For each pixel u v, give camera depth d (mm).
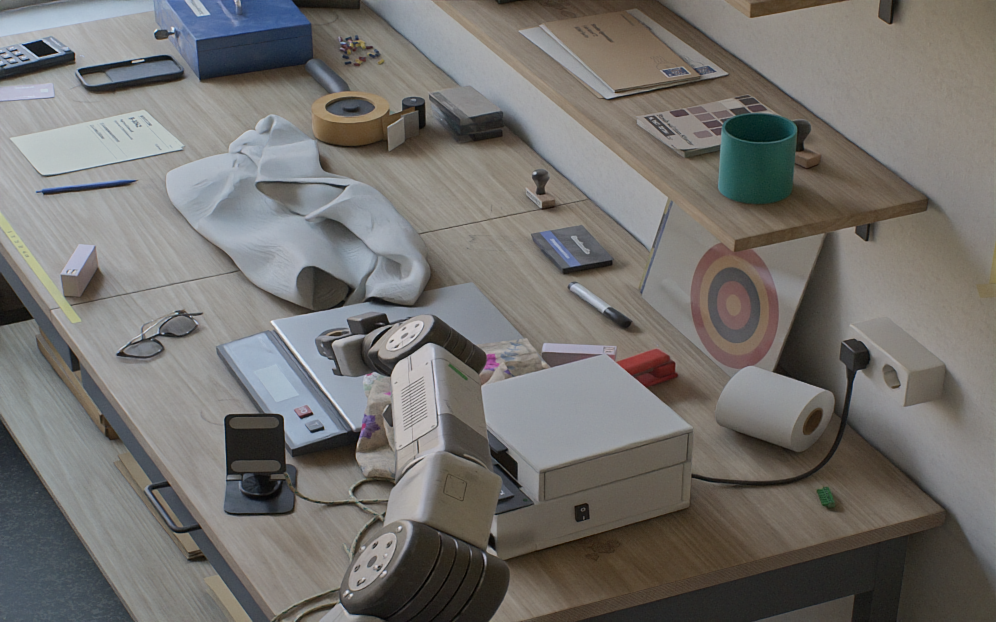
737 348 3491
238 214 3839
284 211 3834
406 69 4292
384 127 4059
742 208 3040
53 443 4432
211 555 3368
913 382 3159
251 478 3297
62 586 4418
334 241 3780
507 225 3858
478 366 2793
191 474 3320
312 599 3101
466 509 2483
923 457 3286
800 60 3239
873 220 3048
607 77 3309
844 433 3401
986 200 2963
